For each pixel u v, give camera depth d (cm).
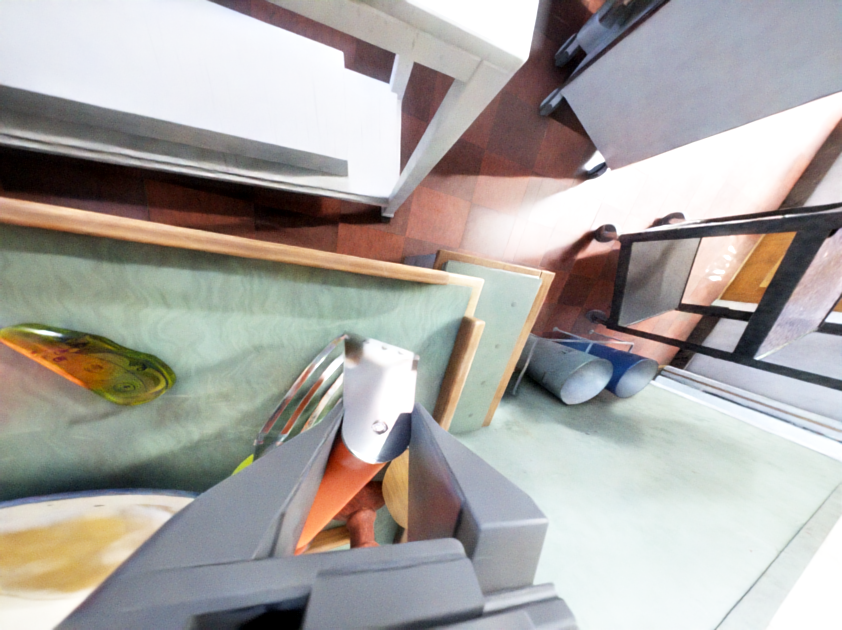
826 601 44.2
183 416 17.3
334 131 43.4
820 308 88.7
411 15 14.3
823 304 87.8
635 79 63.8
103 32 31.1
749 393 168.6
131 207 58.5
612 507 57.1
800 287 71.1
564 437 82.1
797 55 48.3
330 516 10.7
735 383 178.2
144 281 13.5
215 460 19.6
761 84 54.2
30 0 28.5
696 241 118.6
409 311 20.4
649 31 54.4
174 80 34.7
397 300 19.5
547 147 89.7
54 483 16.1
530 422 88.0
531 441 77.1
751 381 171.4
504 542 5.4
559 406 104.3
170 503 19.0
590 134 84.0
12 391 13.4
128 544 19.6
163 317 14.5
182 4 32.3
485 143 81.4
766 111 58.0
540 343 113.8
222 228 66.2
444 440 8.8
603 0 76.1
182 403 16.9
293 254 13.6
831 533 59.8
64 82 31.6
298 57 38.1
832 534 59.6
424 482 8.4
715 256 165.4
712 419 116.3
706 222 114.4
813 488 76.3
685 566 46.4
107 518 18.1
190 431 17.9
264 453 16.0
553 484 61.2
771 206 164.2
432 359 23.5
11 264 11.5
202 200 62.4
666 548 49.3
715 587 43.6
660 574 44.3
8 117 36.4
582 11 75.3
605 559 45.3
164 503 19.0
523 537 5.5
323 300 17.4
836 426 137.7
